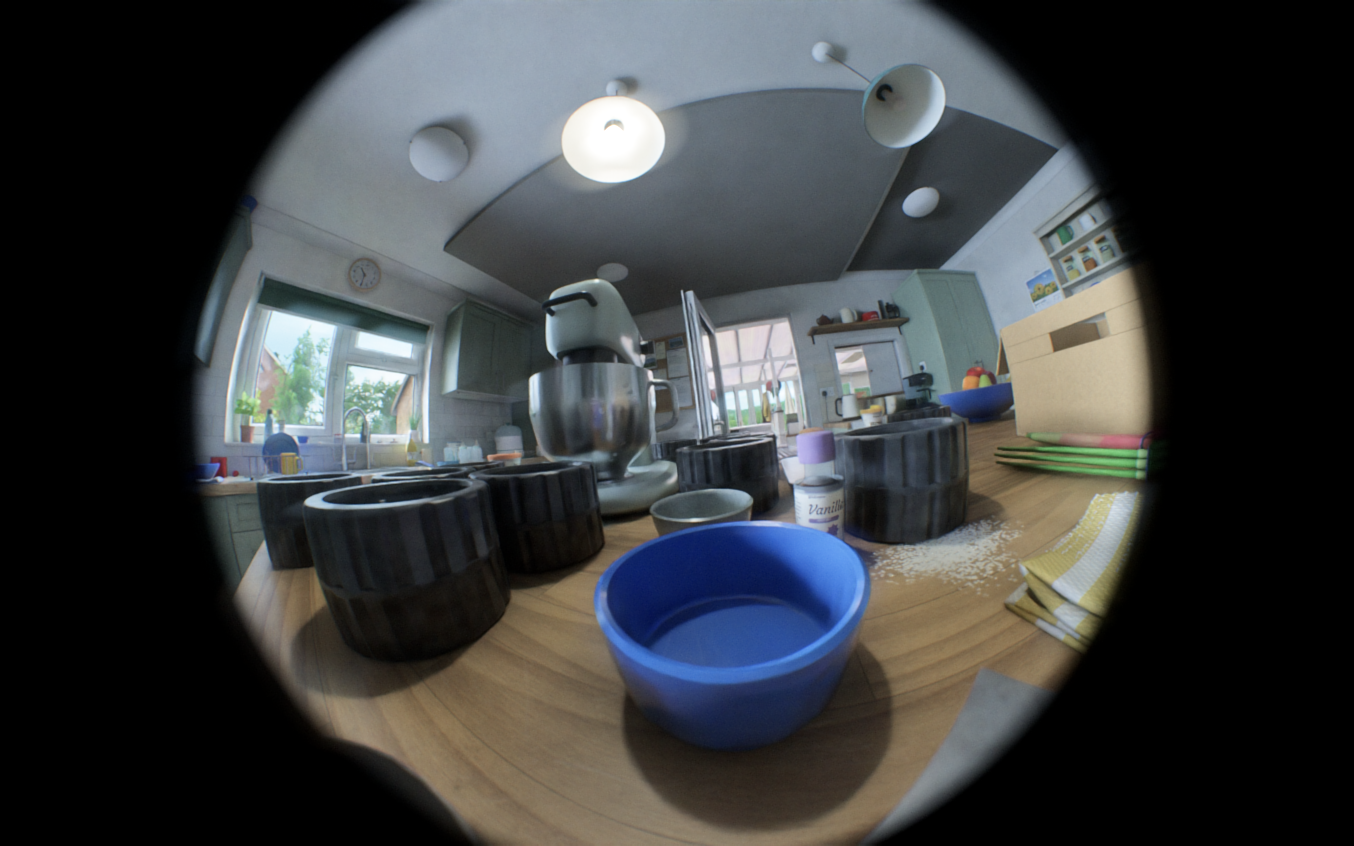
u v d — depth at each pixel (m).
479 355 1.651
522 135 0.640
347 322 0.784
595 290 0.335
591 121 0.430
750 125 0.705
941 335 1.367
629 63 0.421
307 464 0.485
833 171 0.898
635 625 0.080
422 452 1.238
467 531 0.091
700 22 0.257
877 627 0.061
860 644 0.056
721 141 0.810
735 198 1.207
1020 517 0.061
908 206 0.983
